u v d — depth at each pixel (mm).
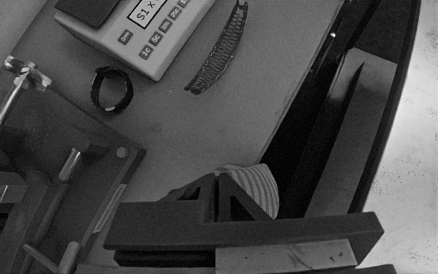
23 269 243
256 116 307
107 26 308
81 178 294
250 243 65
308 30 324
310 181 921
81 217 282
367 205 237
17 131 308
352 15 1294
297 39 324
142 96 341
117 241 67
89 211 282
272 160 1178
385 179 240
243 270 61
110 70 322
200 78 333
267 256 63
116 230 70
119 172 287
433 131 241
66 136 260
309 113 1204
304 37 323
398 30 1229
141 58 315
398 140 246
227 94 321
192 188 107
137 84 348
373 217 67
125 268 68
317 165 930
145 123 330
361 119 847
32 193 240
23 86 240
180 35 327
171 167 309
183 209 75
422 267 211
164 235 68
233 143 304
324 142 947
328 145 923
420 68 260
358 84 878
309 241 65
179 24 326
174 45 326
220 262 63
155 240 67
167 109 330
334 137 879
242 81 322
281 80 313
